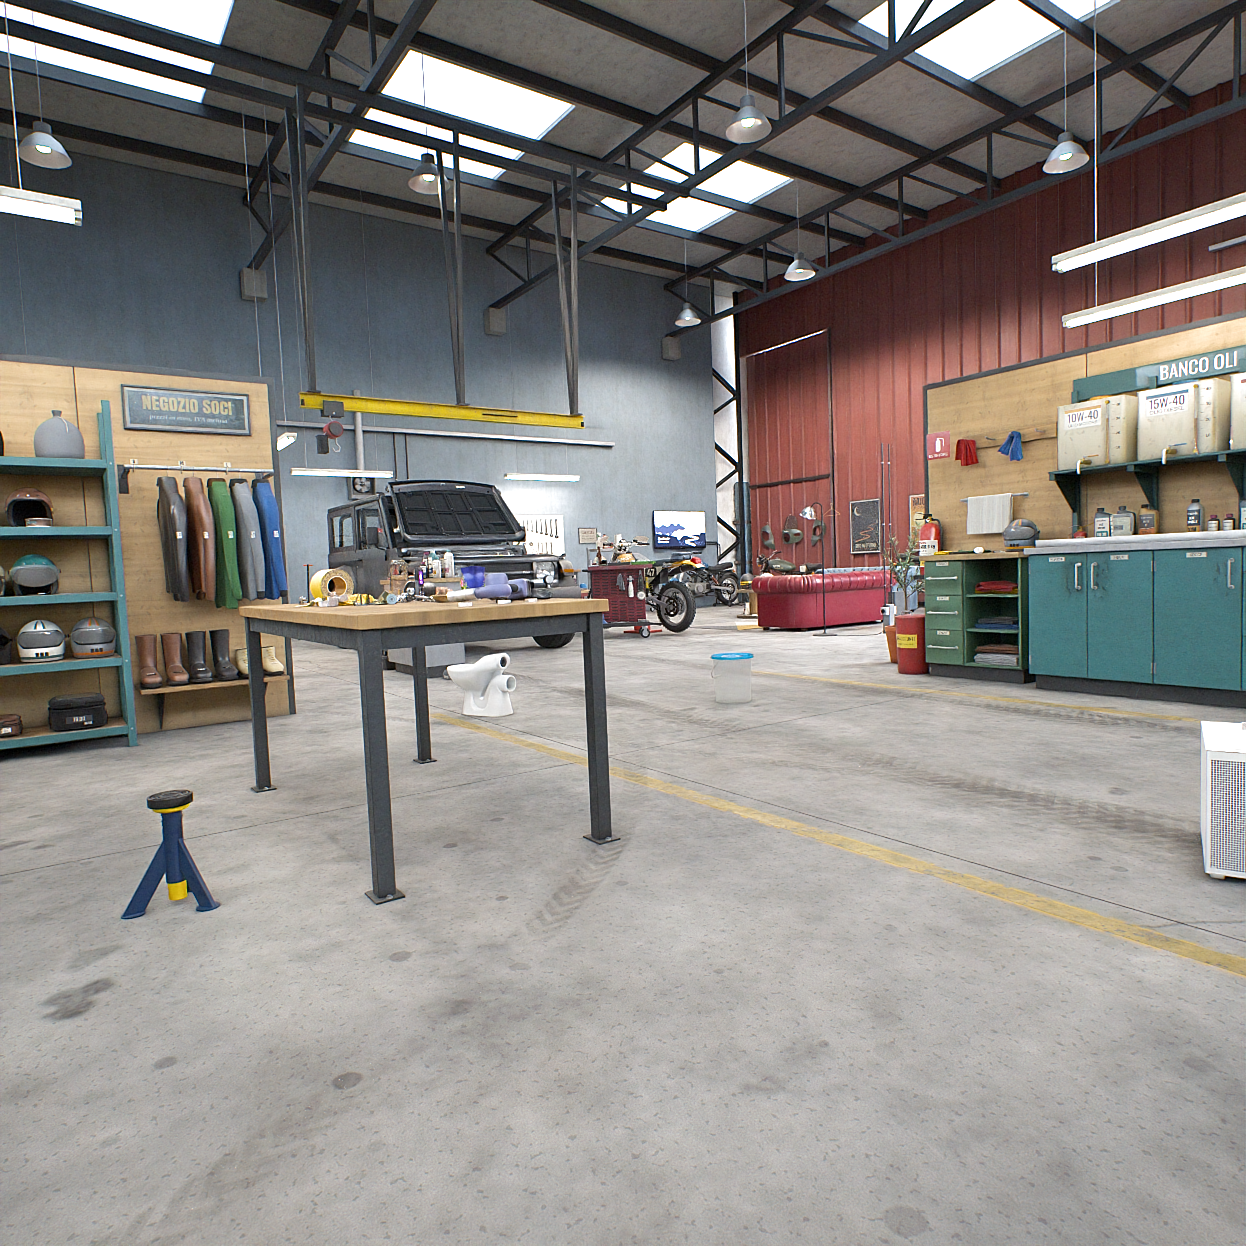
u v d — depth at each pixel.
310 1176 1.215
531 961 1.859
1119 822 2.640
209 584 4.656
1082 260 4.800
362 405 8.271
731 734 4.255
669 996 1.683
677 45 9.360
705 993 1.689
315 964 1.888
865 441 15.589
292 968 1.873
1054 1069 1.395
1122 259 11.752
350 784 3.538
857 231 14.968
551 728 4.618
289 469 12.874
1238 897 2.043
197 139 10.982
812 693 5.468
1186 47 9.848
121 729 4.567
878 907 2.071
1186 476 5.005
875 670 6.467
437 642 2.330
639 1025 1.581
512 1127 1.305
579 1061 1.473
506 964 1.850
